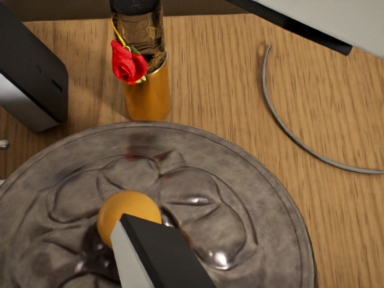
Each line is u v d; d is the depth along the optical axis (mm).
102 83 381
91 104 375
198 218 260
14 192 282
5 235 271
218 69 384
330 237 337
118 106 374
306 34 125
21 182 285
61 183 274
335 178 352
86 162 283
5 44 332
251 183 282
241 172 285
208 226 257
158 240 154
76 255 252
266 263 263
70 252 253
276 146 361
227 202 269
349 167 353
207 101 375
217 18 401
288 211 278
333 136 364
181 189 264
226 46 392
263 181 284
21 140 365
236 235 259
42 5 498
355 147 360
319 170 354
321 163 356
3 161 359
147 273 140
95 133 296
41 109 348
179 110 372
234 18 401
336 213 343
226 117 370
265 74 380
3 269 264
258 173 286
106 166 276
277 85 379
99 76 383
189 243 255
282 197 281
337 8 109
